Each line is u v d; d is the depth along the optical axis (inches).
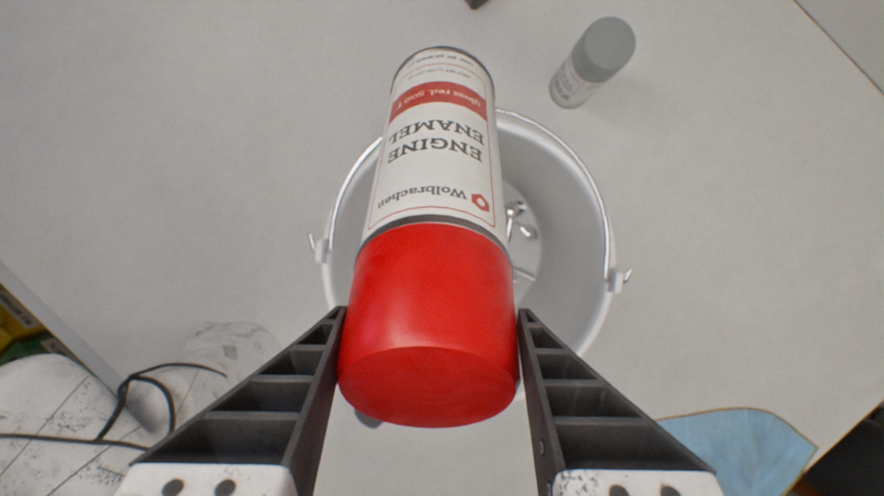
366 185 21.12
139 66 30.21
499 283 6.54
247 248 30.71
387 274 6.25
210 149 30.41
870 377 30.39
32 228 30.92
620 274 18.39
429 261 6.23
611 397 5.41
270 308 30.90
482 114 9.44
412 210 6.99
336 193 30.41
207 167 30.48
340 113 30.13
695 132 29.76
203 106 30.27
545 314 25.12
